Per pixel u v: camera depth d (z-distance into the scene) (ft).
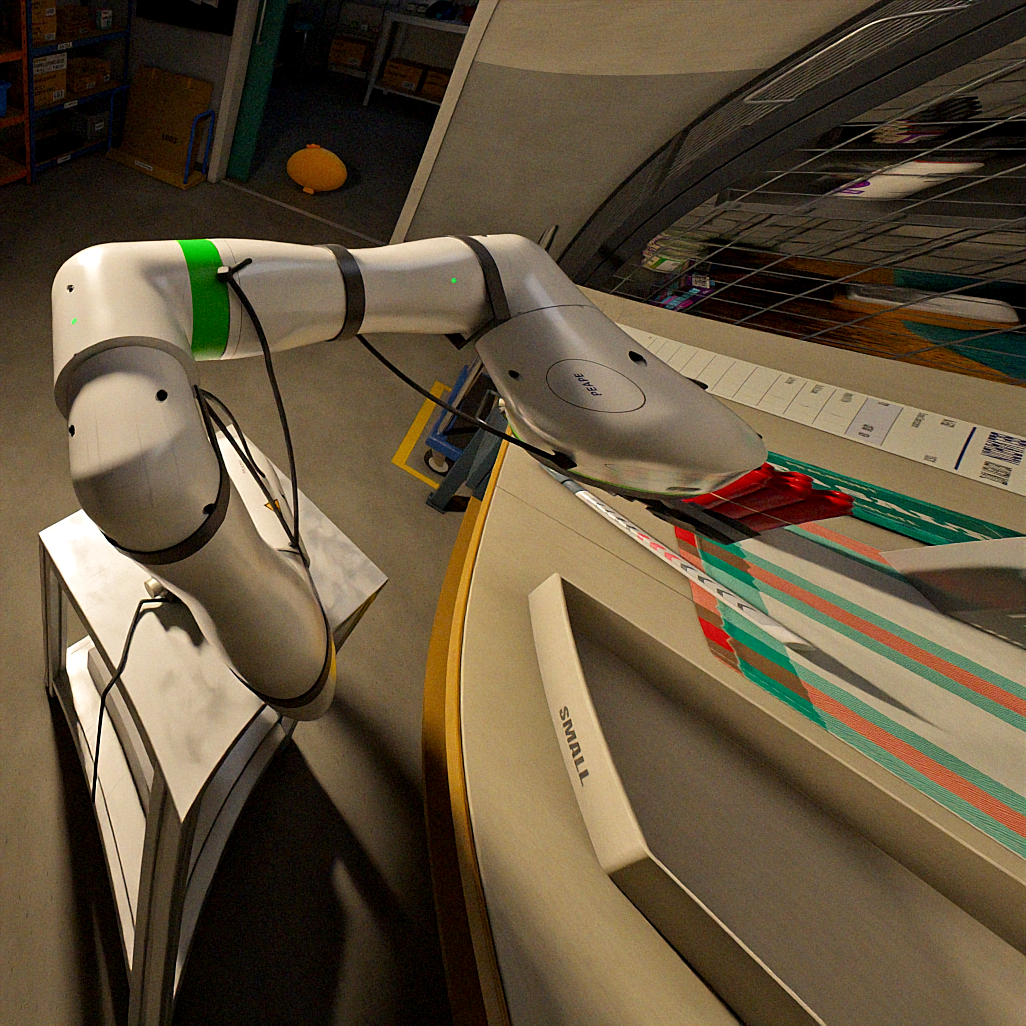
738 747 2.143
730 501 2.632
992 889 2.017
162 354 1.385
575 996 1.756
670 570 2.501
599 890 1.860
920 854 2.054
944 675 2.480
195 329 1.607
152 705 2.248
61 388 1.452
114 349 1.376
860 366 3.665
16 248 9.621
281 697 1.727
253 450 2.443
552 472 2.729
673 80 6.816
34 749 3.945
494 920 1.770
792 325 5.787
